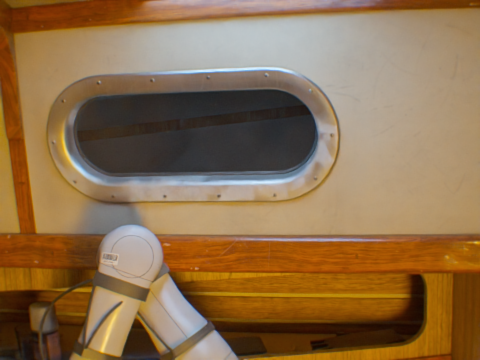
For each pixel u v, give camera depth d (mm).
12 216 1307
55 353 1461
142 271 1069
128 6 1137
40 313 1439
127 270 1063
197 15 1119
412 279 1610
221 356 1097
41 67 1210
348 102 1134
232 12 1108
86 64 1193
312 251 1196
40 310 1439
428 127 1122
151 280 1077
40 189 1280
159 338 1082
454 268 1156
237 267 1225
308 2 1084
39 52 1202
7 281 1354
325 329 1666
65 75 1206
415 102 1114
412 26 1080
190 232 1251
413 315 1623
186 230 1251
